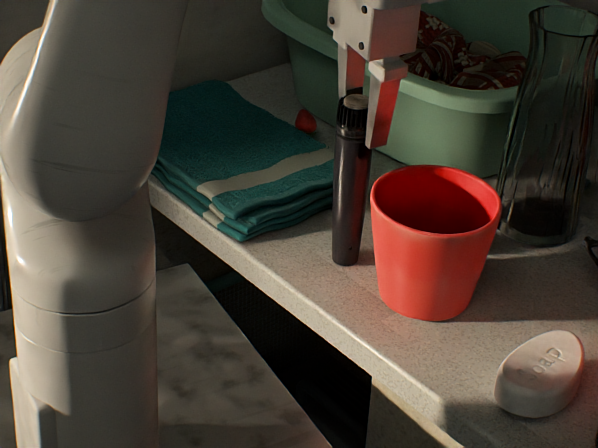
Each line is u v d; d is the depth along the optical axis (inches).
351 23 37.24
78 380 30.70
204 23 52.92
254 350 39.46
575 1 53.19
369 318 39.71
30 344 30.65
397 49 37.19
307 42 48.17
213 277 57.84
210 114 49.18
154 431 33.41
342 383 59.74
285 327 62.70
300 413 37.01
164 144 46.78
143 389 32.01
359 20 36.76
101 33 25.64
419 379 37.23
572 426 35.76
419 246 37.52
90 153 26.82
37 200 27.35
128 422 32.01
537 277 42.16
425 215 41.33
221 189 44.16
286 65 55.50
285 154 46.67
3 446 35.20
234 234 43.02
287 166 46.01
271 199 43.87
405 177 40.59
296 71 51.29
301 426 36.52
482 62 51.83
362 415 57.84
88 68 25.93
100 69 25.98
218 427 36.31
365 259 42.58
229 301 59.08
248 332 60.94
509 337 39.22
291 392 59.06
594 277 42.32
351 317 39.71
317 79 49.95
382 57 37.07
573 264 42.94
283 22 49.06
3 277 51.98
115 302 29.83
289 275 41.54
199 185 44.34
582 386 37.33
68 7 25.44
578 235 44.56
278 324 62.25
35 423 31.48
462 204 40.75
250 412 36.94
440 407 36.55
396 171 40.33
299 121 49.28
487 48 53.35
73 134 26.53
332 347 66.09
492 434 35.31
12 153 26.85
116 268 29.57
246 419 36.67
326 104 50.23
